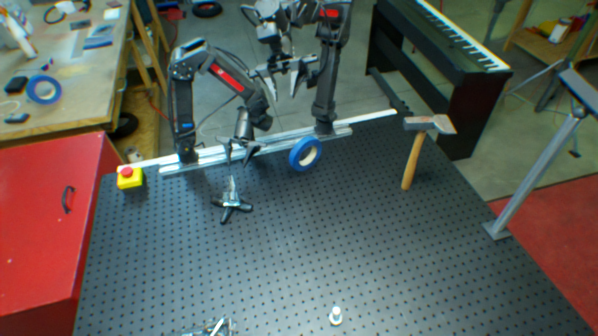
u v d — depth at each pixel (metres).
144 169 1.204
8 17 1.710
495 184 2.290
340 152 1.233
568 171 2.351
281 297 0.872
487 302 0.847
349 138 1.285
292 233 1.002
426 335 0.799
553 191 2.228
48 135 1.503
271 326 0.823
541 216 2.097
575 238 1.986
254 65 3.469
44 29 2.079
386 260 0.933
